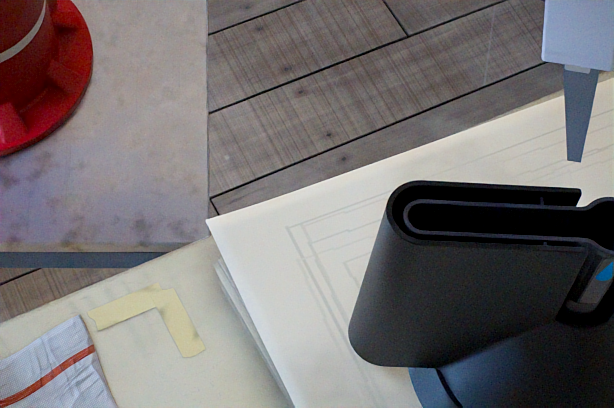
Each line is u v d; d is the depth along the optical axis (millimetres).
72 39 1252
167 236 1169
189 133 1221
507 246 830
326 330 1020
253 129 2204
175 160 1206
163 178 1197
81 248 1168
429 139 2213
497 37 2324
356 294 1036
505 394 949
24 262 1191
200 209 1183
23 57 1166
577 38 702
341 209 1072
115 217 1175
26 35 1151
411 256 841
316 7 2332
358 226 1066
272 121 2213
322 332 1019
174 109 1232
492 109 2250
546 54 717
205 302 1047
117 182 1192
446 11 2344
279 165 2173
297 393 993
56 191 1184
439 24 2332
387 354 963
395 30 2317
